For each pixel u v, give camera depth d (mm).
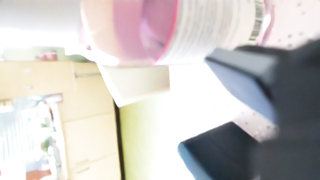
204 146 107
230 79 59
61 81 1212
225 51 62
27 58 1897
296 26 102
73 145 1732
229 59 56
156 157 1576
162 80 218
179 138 188
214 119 151
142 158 1769
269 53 51
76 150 1750
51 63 1173
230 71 52
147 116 1605
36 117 1786
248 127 129
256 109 59
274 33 110
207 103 154
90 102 1809
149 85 207
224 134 121
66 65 1226
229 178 92
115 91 190
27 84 1104
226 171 96
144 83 207
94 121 1842
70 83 1246
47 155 1863
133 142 1874
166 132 1420
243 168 101
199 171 95
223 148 110
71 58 2145
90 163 1838
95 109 1842
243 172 98
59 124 1633
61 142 1650
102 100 1882
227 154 106
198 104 162
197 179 97
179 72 175
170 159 1426
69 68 1238
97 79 1841
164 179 1525
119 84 197
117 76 204
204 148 105
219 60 60
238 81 52
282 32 107
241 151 112
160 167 1548
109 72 204
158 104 1454
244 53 52
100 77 1859
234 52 57
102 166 1917
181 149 105
